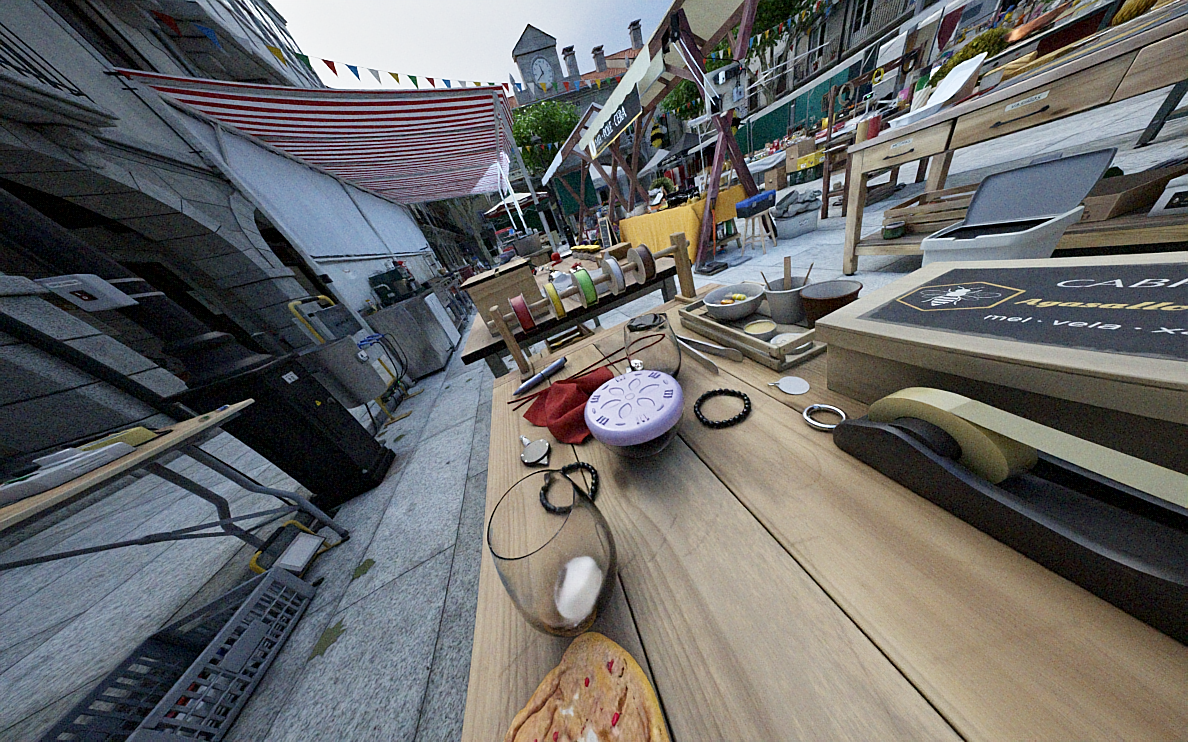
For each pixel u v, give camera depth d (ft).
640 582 0.783
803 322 1.559
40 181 15.406
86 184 15.745
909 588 0.649
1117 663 0.563
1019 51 13.848
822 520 0.779
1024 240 4.452
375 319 10.208
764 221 12.381
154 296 4.755
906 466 0.762
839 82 40.065
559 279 4.002
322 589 4.496
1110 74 4.405
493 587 0.900
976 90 6.179
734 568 0.747
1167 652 0.568
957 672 0.567
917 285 1.035
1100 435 0.687
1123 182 5.243
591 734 0.573
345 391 6.708
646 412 1.008
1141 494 0.630
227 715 3.540
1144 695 0.542
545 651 0.733
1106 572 0.583
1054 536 0.606
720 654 0.638
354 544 5.018
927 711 0.545
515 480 1.254
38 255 4.355
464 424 7.292
